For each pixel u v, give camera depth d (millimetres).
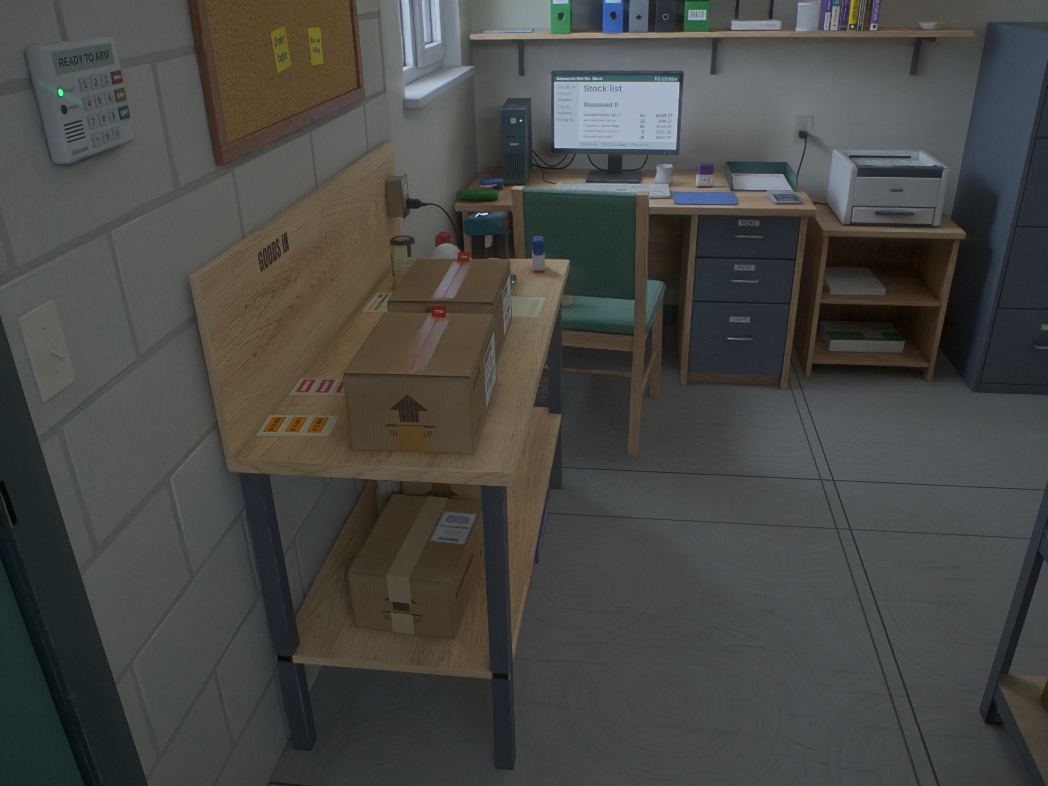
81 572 1176
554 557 2520
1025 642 2163
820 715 1971
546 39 3619
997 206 3231
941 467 2918
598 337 2898
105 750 1220
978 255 3400
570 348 3881
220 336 1482
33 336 1052
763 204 3165
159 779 1393
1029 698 1842
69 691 1136
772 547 2541
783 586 2382
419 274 1974
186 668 1469
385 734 1948
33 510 1054
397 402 1515
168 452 1388
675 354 3800
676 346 3878
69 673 1134
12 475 1015
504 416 1676
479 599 1931
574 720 1974
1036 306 3231
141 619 1326
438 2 3282
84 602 1162
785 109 3624
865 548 2527
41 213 1067
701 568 2461
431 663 1755
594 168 3834
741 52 3547
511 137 3413
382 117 2452
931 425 3181
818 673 2088
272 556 1669
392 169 2467
